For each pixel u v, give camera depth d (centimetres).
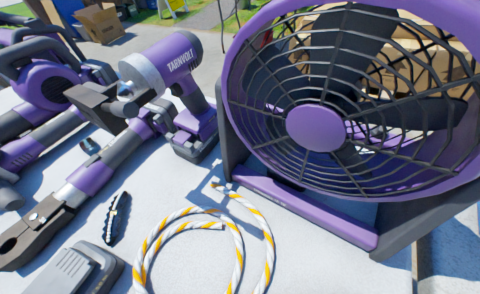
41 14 336.8
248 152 41.0
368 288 26.2
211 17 340.5
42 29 59.6
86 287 26.0
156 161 44.6
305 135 20.6
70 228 36.4
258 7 348.4
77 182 36.4
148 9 423.5
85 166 37.9
